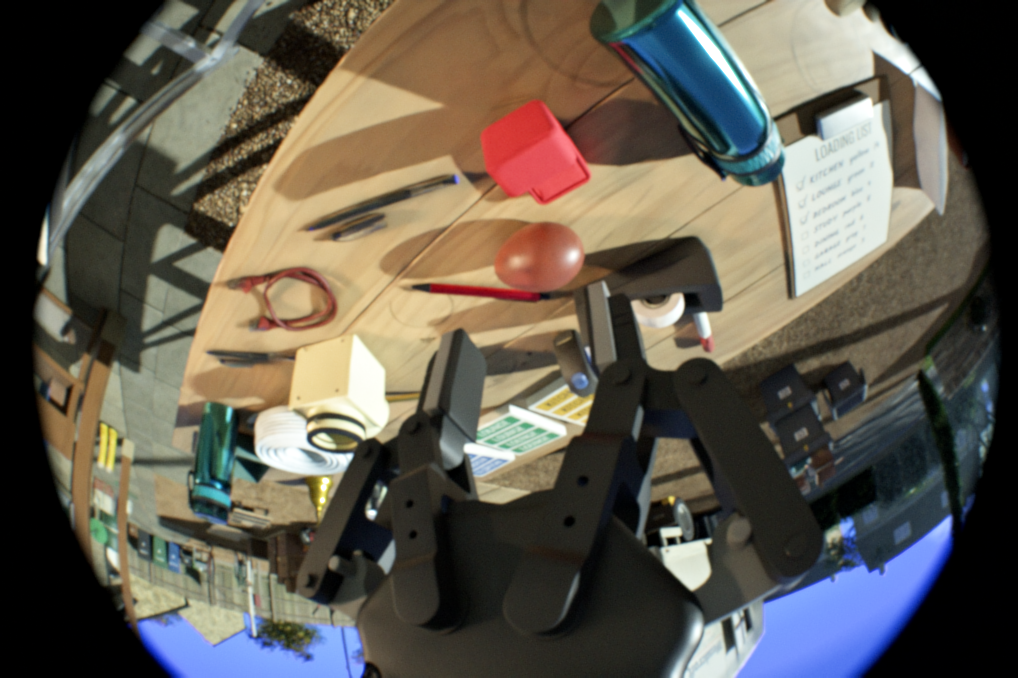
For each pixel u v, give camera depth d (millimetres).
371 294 402
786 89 257
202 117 752
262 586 9859
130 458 2094
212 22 526
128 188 792
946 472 3018
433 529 87
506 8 207
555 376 576
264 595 9695
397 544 87
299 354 445
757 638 5012
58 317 845
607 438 86
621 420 92
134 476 2898
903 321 2456
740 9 199
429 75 241
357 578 98
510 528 86
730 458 73
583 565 66
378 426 455
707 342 532
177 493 3288
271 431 506
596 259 410
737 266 445
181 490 3165
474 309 444
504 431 658
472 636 69
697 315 485
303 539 4044
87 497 686
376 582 100
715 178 341
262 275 353
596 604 65
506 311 454
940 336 3255
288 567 4187
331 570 96
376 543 113
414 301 420
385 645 73
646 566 68
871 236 414
